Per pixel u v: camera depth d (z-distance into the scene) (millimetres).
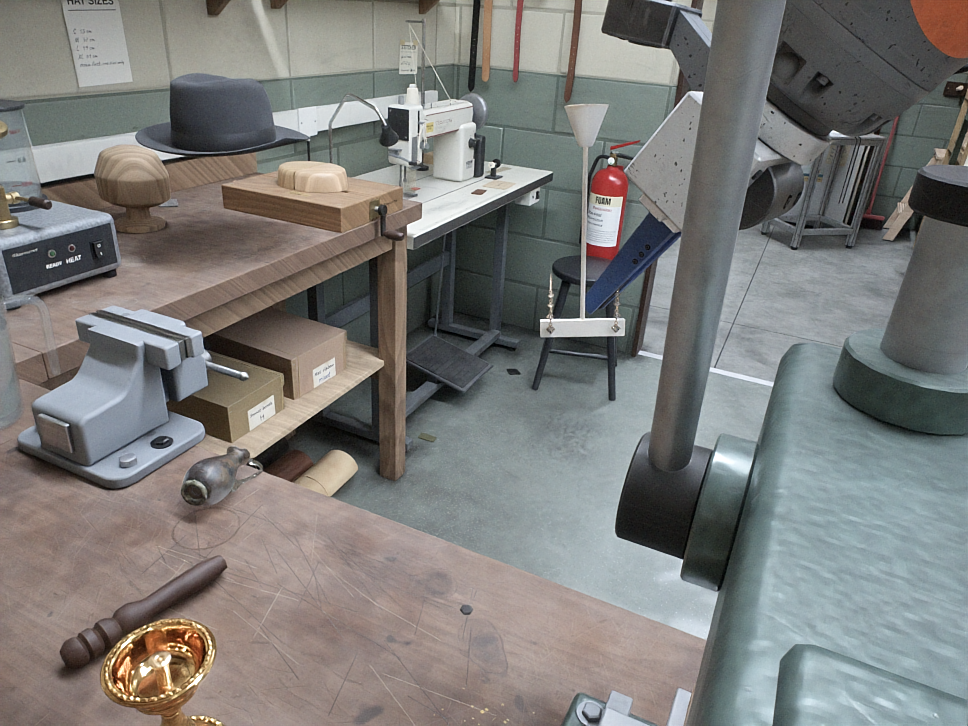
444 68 2920
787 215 5039
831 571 166
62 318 1095
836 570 166
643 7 392
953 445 220
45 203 1087
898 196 5377
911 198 218
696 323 208
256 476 765
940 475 204
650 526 247
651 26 392
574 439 2493
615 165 2737
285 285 1512
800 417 230
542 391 2794
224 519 700
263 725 505
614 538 2034
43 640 560
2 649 550
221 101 1234
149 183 1439
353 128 2462
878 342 246
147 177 1434
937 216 208
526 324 3316
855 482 199
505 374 2906
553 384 2852
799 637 147
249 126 1281
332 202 1581
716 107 171
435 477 2248
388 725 511
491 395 2743
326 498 738
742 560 175
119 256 1254
